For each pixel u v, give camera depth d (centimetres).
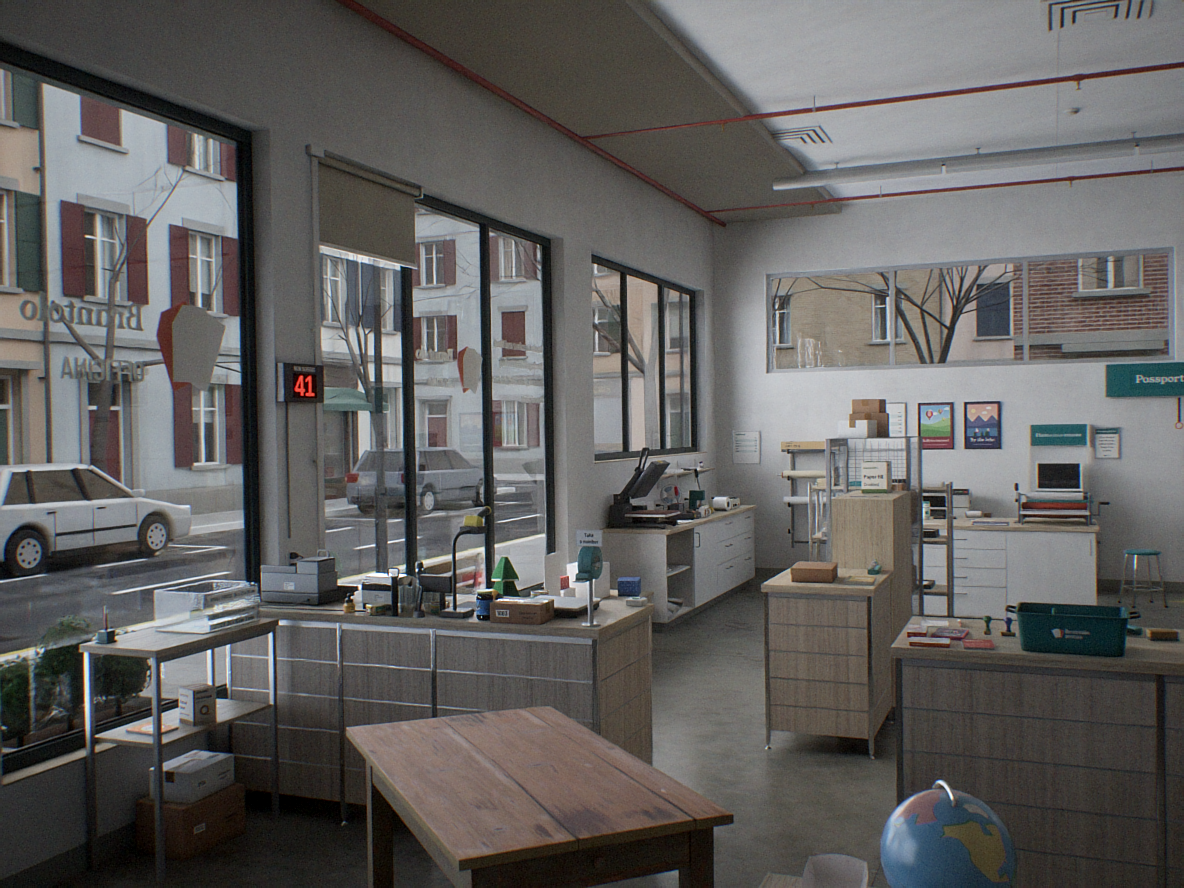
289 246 585.8
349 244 647.4
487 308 814.4
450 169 743.4
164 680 809.4
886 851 172.1
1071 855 392.7
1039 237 1186.1
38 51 451.4
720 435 1321.8
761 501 1305.0
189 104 527.1
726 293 1315.4
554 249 917.3
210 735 524.7
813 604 604.2
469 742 356.7
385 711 497.5
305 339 597.8
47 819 442.9
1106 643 389.2
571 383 927.5
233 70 546.9
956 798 168.6
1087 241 1168.7
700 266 1270.5
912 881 166.9
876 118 904.5
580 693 461.7
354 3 614.5
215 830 482.5
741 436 1311.5
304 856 470.5
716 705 712.5
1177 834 379.9
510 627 471.7
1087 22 685.1
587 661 460.2
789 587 607.5
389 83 675.7
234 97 547.4
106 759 470.5
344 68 632.8
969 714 404.3
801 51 738.8
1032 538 943.3
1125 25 700.1
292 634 515.5
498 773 324.3
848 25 691.9
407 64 694.8
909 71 784.6
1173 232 1138.6
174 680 808.9
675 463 1181.1
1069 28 697.4
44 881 441.1
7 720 482.7
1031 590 944.5
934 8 665.8
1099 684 387.9
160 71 502.1
